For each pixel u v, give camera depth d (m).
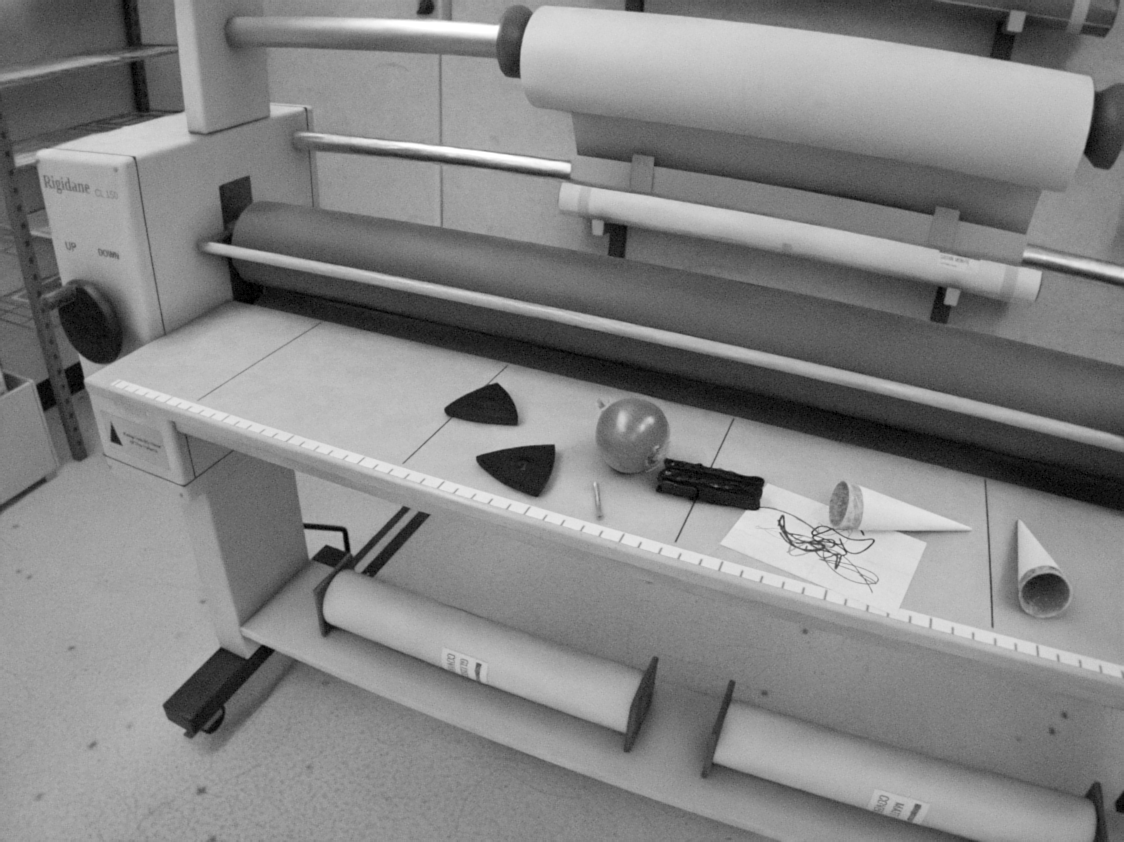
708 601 2.009
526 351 1.127
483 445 0.923
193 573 1.994
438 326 1.187
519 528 0.820
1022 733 1.650
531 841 1.428
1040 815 1.123
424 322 1.202
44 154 1.043
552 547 1.008
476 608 1.956
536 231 2.687
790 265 2.409
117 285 1.097
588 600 1.998
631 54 0.862
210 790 1.465
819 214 1.031
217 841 1.373
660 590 2.038
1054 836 1.108
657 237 2.534
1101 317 2.103
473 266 1.044
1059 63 1.864
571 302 1.001
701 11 2.162
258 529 1.555
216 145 1.139
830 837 1.217
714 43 0.833
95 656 1.726
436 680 1.479
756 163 1.041
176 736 1.565
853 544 0.795
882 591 0.736
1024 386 0.836
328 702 1.681
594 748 1.365
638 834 1.449
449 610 1.479
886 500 0.799
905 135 0.793
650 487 0.868
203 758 1.527
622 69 0.871
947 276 2.076
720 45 0.831
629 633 1.906
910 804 1.179
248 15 1.121
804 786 1.244
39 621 1.799
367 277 1.051
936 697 1.745
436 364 1.086
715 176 1.060
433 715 1.425
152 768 1.492
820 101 0.807
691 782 1.309
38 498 2.209
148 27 2.623
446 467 0.883
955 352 0.866
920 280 2.128
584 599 2.000
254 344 1.118
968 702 1.730
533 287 1.016
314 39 1.041
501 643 1.416
